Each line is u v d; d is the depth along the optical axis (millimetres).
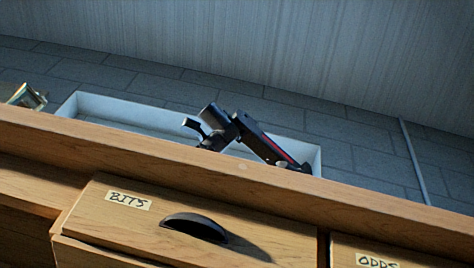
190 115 1821
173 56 2125
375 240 588
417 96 1901
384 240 583
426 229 547
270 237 569
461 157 1811
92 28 2130
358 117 1965
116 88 1925
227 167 586
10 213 796
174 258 526
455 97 1842
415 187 1594
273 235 573
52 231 559
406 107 1957
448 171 1707
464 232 534
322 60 1923
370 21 1732
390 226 562
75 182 637
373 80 1916
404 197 1538
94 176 627
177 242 546
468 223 549
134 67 2103
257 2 1820
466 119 1898
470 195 1595
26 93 758
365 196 570
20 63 2036
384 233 574
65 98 1820
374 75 1897
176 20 1984
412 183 1612
